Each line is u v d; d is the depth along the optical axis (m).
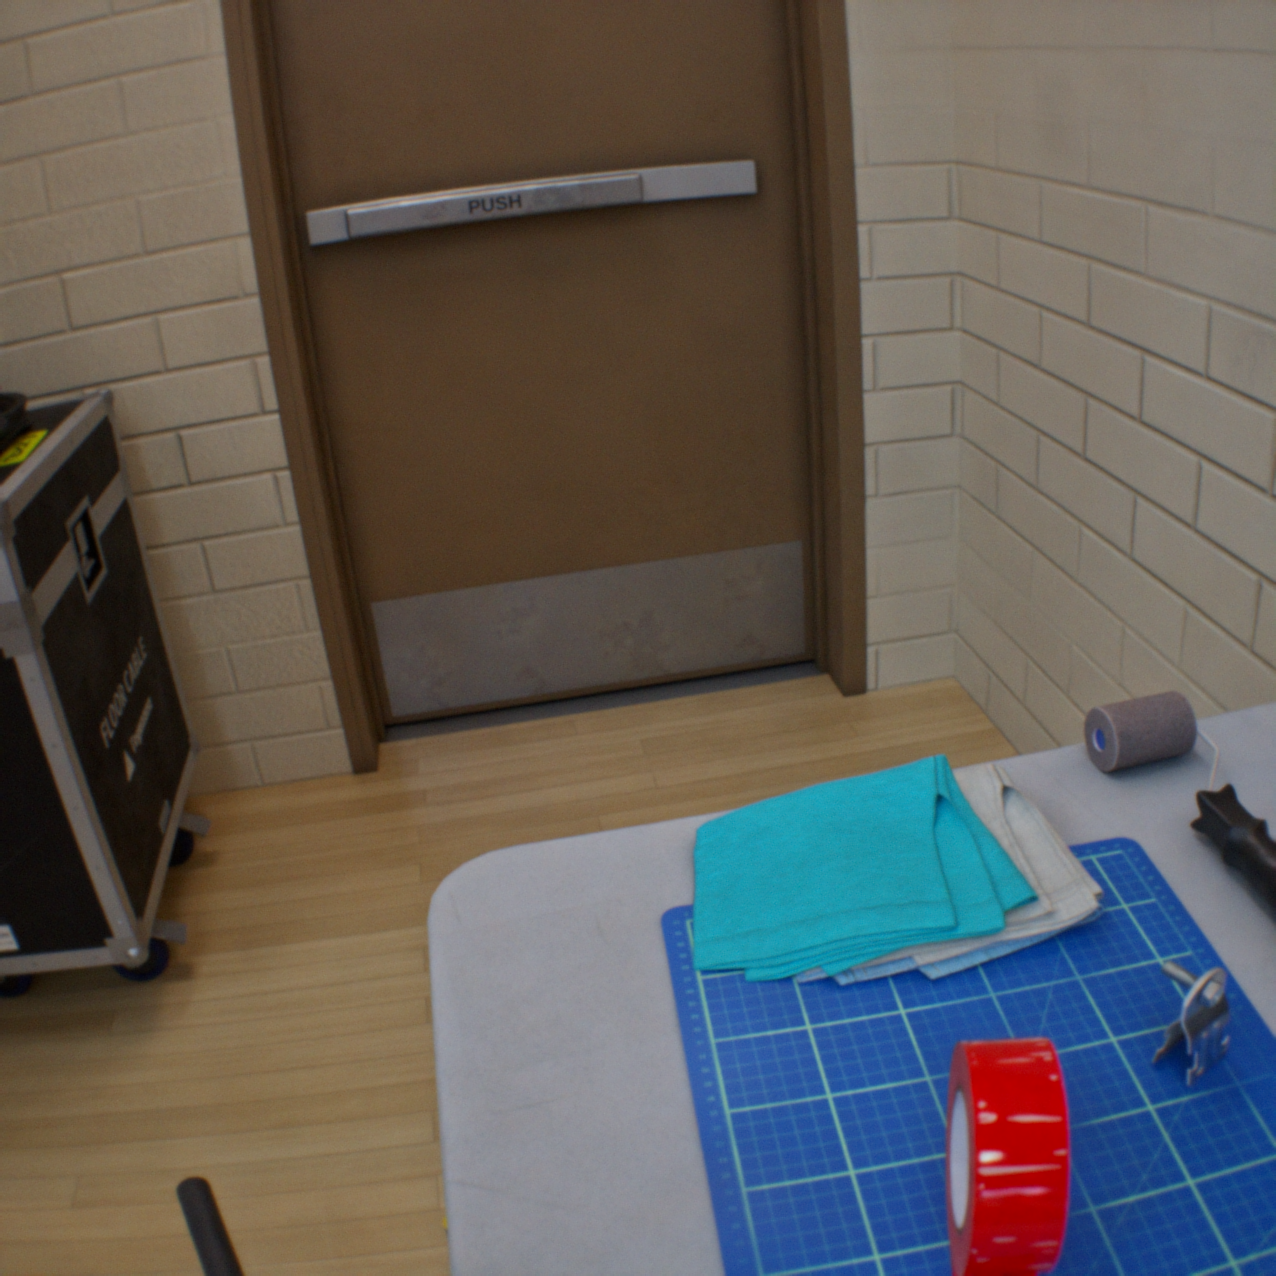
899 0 1.835
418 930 1.849
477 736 2.375
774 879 0.696
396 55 1.877
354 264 2.023
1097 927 0.649
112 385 1.886
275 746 2.228
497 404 2.180
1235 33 1.146
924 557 2.300
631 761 2.251
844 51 1.859
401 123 1.931
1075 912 0.638
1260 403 1.277
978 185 1.910
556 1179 0.530
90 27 1.625
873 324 2.083
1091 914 0.655
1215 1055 0.537
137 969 1.741
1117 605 1.710
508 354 2.144
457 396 2.160
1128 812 0.747
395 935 1.840
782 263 2.157
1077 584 1.830
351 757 2.262
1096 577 1.763
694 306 2.165
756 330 2.205
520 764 2.270
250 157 1.770
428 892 1.935
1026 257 1.797
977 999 0.610
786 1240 0.486
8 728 1.400
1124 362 1.570
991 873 0.667
